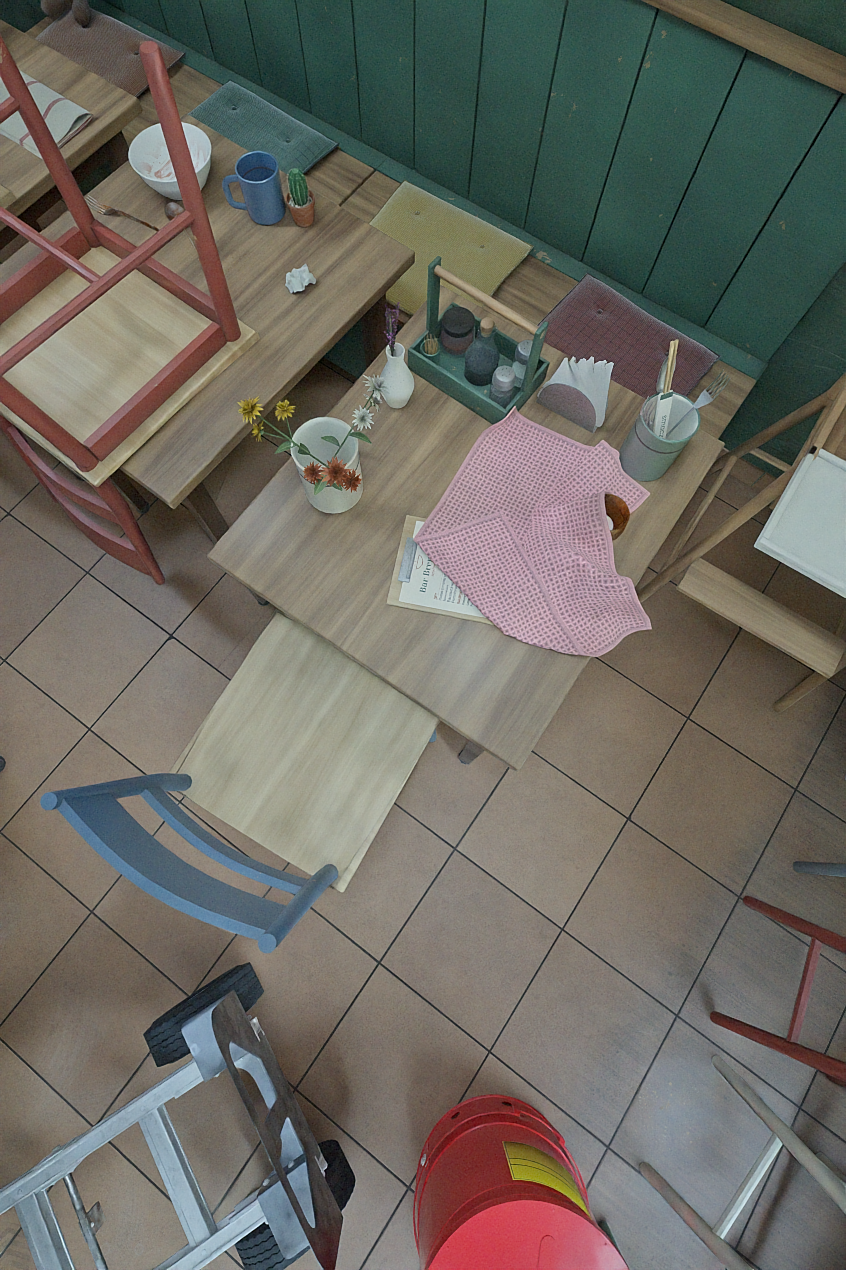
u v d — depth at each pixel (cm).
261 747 123.9
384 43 146.5
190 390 110.7
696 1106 146.1
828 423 109.6
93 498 122.1
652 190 136.6
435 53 141.2
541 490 107.6
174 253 122.0
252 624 178.8
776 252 131.6
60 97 131.4
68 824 162.7
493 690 97.7
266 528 105.3
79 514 137.1
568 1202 110.0
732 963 154.8
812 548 103.7
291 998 151.7
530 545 101.5
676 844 162.8
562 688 97.9
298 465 94.1
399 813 164.3
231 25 168.1
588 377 103.0
